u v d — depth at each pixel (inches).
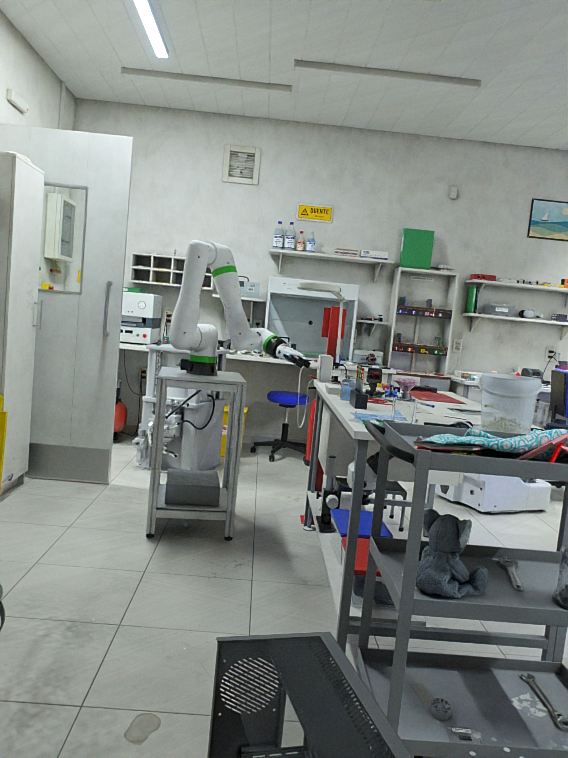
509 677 71.63
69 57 167.97
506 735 61.08
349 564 74.76
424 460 54.22
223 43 150.14
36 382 146.48
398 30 135.29
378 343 211.80
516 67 148.04
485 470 54.63
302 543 122.64
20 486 141.86
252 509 141.23
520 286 204.38
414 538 54.89
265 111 196.83
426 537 133.27
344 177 206.03
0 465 125.65
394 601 57.50
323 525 108.34
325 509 108.43
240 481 163.97
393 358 212.13
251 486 160.22
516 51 139.86
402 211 207.66
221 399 174.71
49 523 120.48
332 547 99.44
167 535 120.03
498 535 139.25
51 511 127.31
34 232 134.71
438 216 208.17
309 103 185.84
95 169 142.10
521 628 95.27
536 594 62.67
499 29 130.71
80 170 142.02
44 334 145.43
